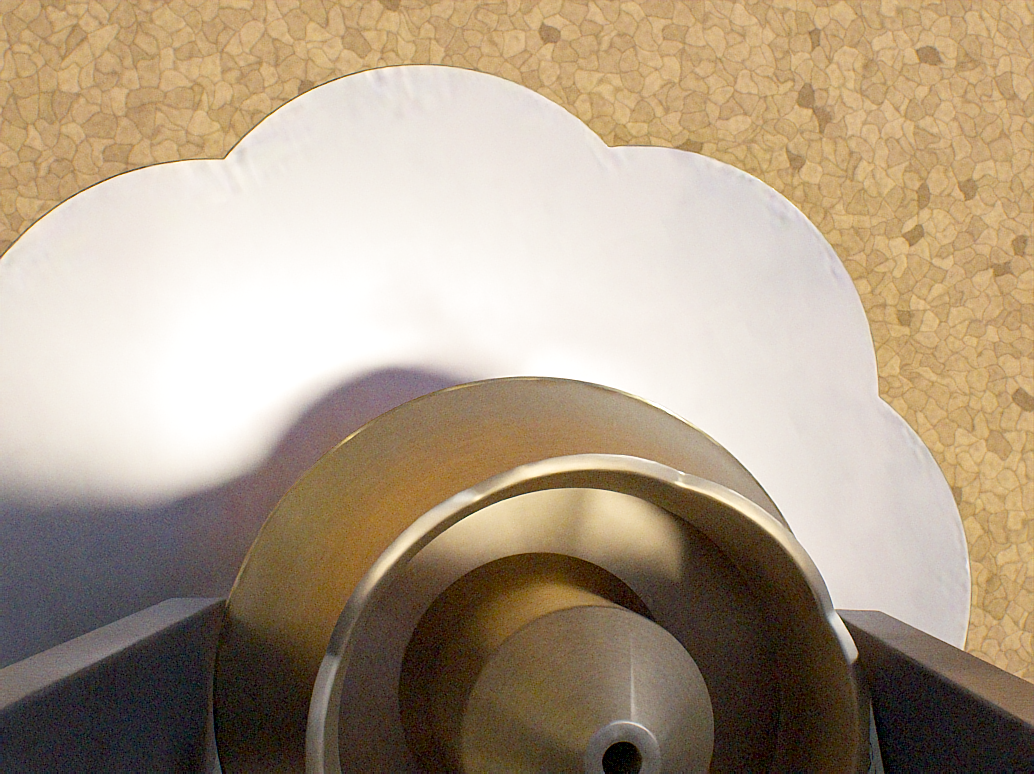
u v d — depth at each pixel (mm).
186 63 180
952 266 196
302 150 179
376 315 180
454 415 130
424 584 129
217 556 176
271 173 179
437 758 127
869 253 194
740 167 191
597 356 185
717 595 133
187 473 176
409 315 181
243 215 178
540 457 124
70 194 177
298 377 178
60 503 173
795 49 193
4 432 172
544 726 105
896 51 196
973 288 196
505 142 183
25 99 177
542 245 184
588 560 132
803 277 189
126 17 179
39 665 93
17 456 173
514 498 131
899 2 196
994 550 196
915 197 195
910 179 195
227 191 178
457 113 183
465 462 124
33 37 177
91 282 175
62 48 178
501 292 183
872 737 112
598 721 103
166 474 175
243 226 178
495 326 183
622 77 189
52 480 173
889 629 119
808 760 118
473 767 110
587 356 184
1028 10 199
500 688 109
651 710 105
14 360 173
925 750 99
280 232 178
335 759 110
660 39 190
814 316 190
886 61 195
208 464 176
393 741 128
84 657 96
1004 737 82
